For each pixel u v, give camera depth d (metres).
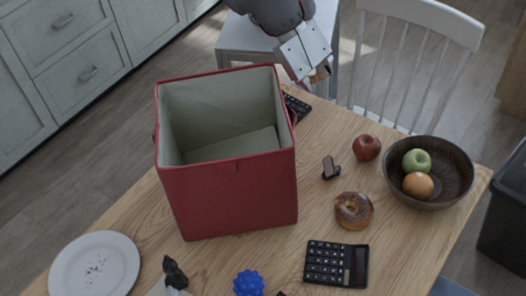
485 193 2.075
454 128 2.318
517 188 1.549
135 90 2.688
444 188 1.206
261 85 1.195
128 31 2.512
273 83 1.195
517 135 2.258
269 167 1.007
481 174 1.236
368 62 2.668
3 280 2.011
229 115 1.253
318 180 1.269
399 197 1.151
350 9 2.990
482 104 2.399
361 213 1.159
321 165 1.299
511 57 2.136
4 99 2.113
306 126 1.392
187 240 1.174
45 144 2.483
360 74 2.612
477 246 1.893
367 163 1.290
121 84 2.730
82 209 2.205
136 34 2.574
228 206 1.090
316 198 1.234
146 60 2.820
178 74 2.742
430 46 2.707
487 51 2.641
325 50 1.167
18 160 2.390
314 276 1.087
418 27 2.822
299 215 1.206
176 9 2.732
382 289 1.068
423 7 1.488
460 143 2.257
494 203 1.647
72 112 2.435
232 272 1.124
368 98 1.759
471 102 2.414
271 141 1.279
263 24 1.103
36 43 2.129
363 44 2.768
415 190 1.144
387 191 1.228
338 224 1.180
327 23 1.706
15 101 2.160
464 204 1.185
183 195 1.039
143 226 1.225
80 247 1.185
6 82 2.088
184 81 1.153
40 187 2.308
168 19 2.721
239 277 1.049
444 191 1.200
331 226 1.179
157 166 0.975
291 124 1.102
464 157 1.189
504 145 2.228
